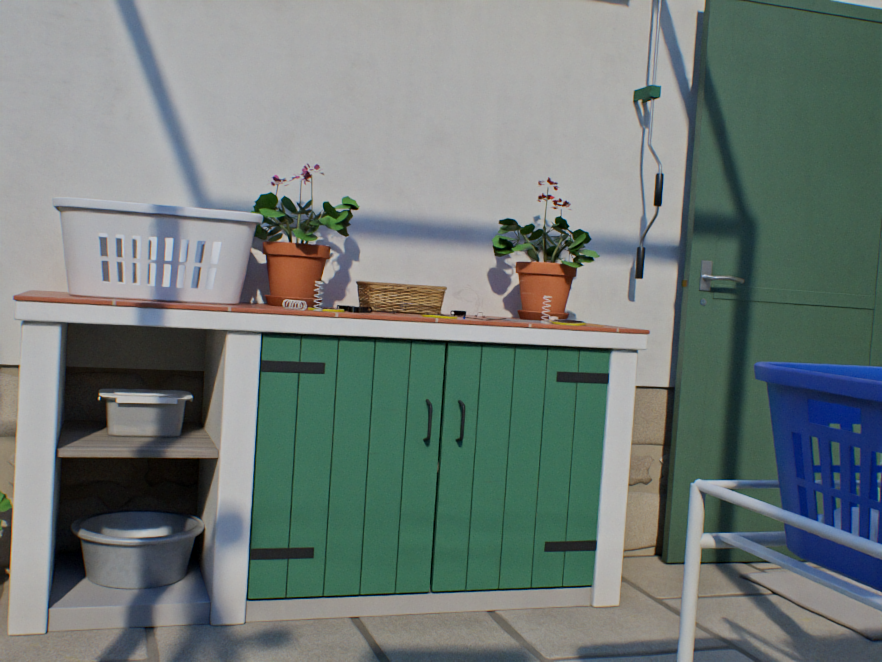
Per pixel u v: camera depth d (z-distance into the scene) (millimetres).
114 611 2526
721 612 2998
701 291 3462
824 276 3599
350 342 2663
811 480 1256
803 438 1263
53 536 2608
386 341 2695
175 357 3029
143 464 3034
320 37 3107
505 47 3308
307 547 2660
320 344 2637
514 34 3316
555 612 2894
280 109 3082
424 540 2769
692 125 3559
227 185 3045
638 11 3459
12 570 2423
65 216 2518
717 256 3475
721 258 3479
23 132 2850
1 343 2868
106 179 2931
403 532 2748
